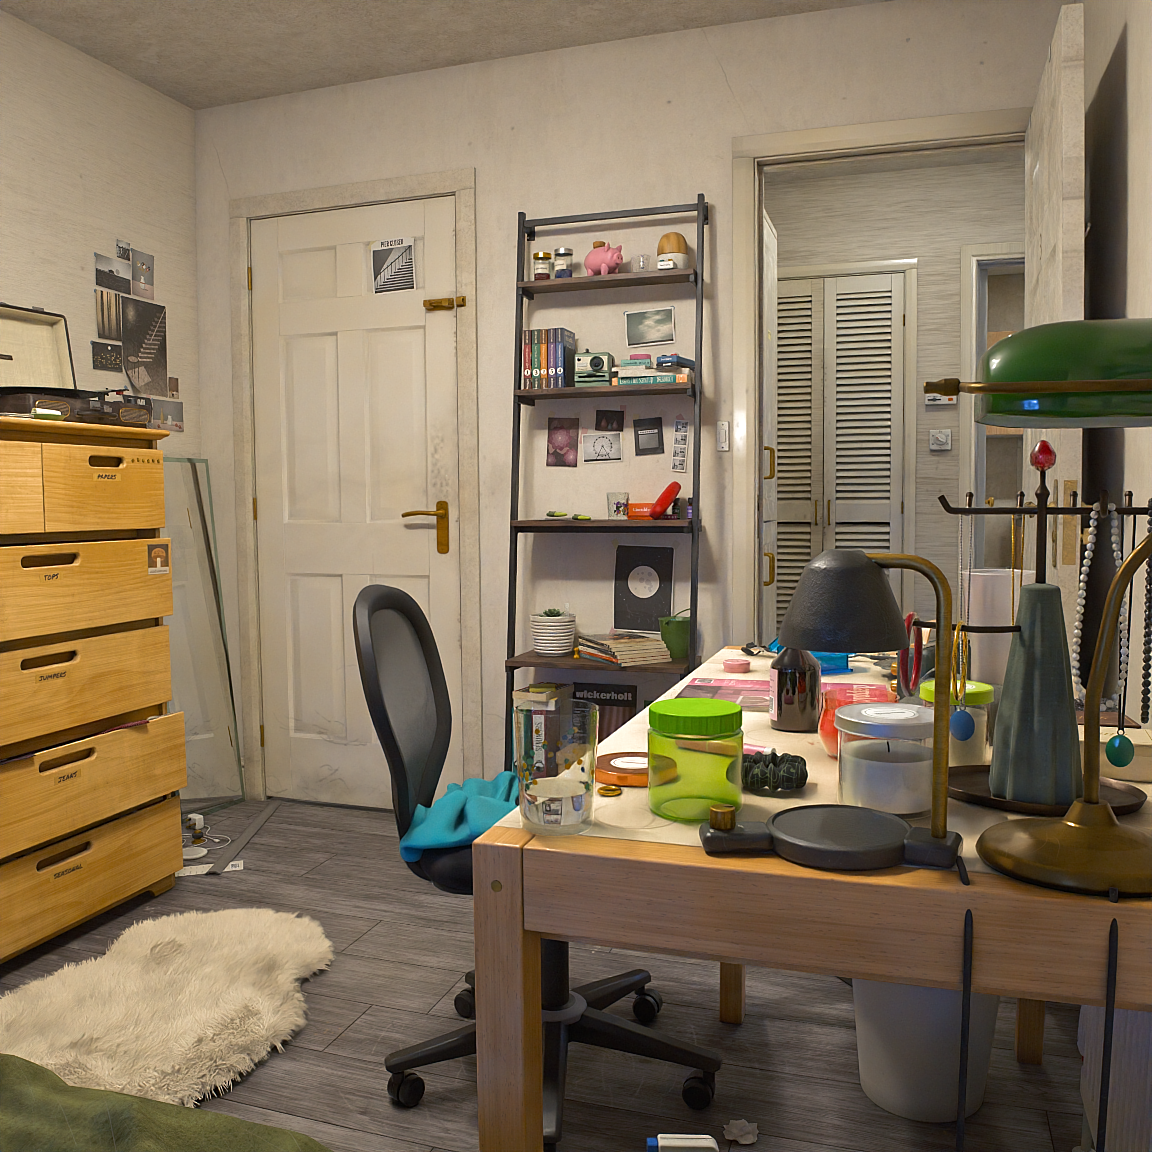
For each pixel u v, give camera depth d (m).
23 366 2.656
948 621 0.767
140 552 2.530
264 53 2.997
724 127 2.869
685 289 2.937
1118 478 2.044
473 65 3.095
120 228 3.118
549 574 3.131
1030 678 0.901
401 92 3.178
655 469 3.003
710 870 0.782
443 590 3.253
